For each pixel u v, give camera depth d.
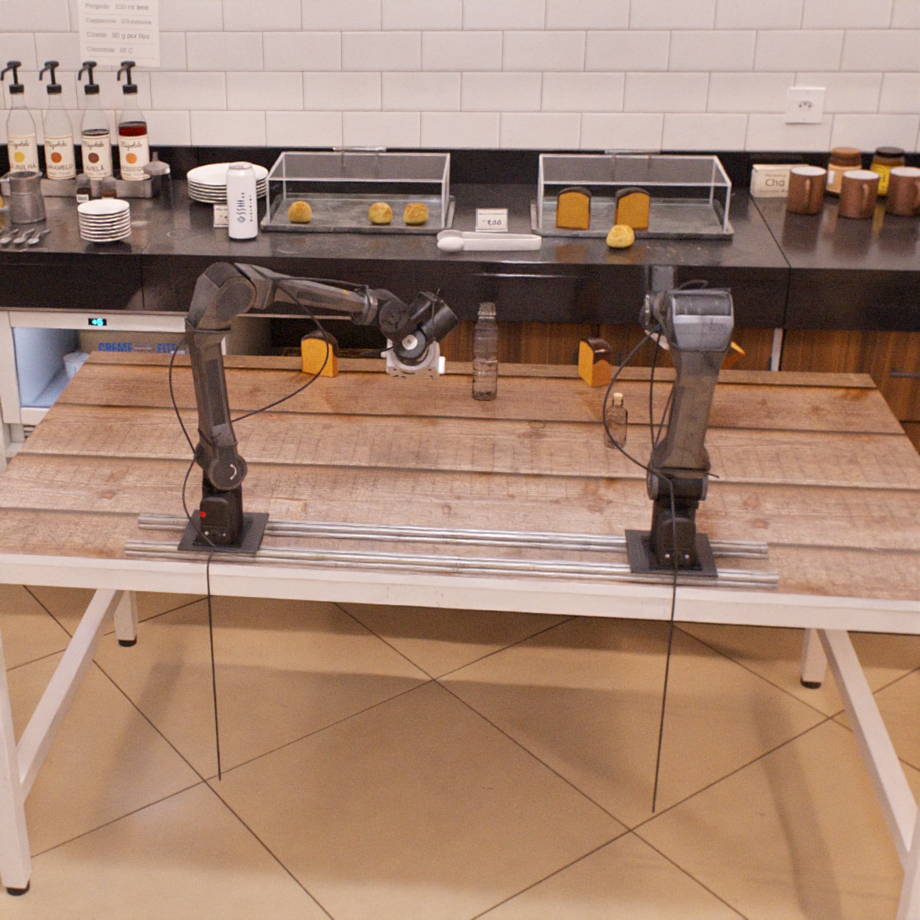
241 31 3.449
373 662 3.157
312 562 2.139
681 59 3.316
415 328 2.165
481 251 2.978
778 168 3.295
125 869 2.568
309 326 3.727
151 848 2.617
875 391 2.691
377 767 2.816
